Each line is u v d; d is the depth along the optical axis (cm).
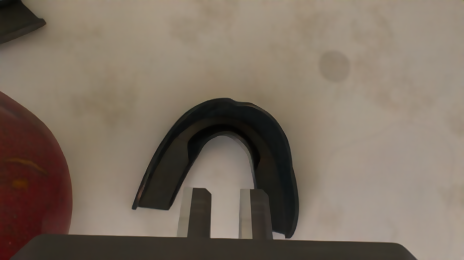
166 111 34.6
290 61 36.3
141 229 33.3
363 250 21.9
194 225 25.5
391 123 36.7
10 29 32.6
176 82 34.9
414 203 36.1
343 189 35.5
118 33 34.9
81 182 33.1
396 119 36.8
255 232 25.2
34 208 26.6
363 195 35.7
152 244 21.9
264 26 36.4
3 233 25.9
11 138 26.7
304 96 36.1
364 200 35.6
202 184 34.2
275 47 36.3
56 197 27.6
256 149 34.7
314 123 35.9
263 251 21.7
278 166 34.7
